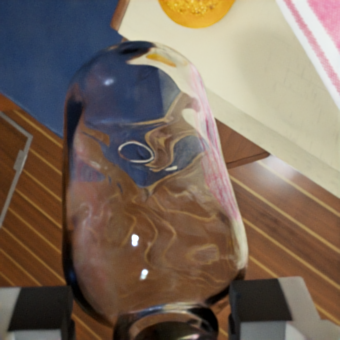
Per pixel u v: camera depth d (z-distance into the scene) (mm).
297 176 1270
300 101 472
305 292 122
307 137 473
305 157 504
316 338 108
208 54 507
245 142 1142
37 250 1697
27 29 956
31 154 1657
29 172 1670
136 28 540
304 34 444
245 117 527
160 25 527
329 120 462
